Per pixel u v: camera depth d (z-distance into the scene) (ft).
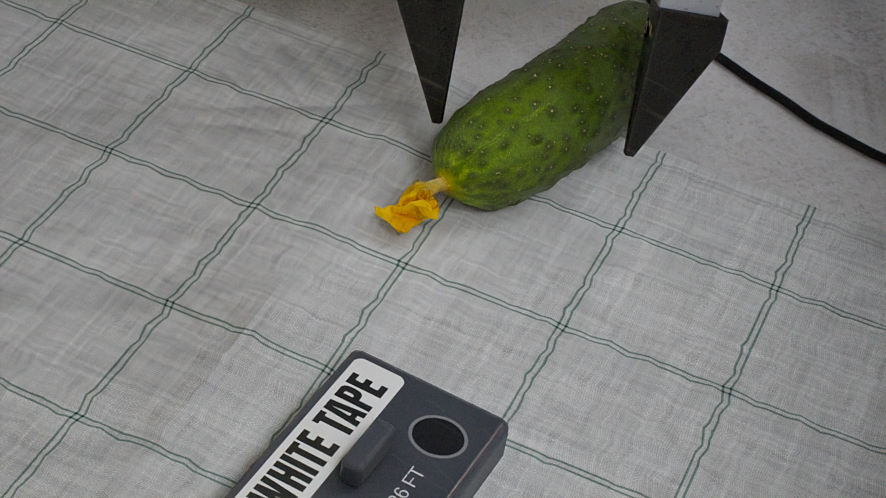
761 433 2.010
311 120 2.362
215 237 2.173
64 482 1.868
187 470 1.895
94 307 2.066
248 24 2.514
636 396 2.035
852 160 2.410
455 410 1.906
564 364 2.063
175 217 2.194
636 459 1.963
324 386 1.918
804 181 2.366
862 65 2.580
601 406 2.019
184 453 1.910
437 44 2.189
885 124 2.478
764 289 2.193
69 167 2.248
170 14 2.515
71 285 2.089
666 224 2.268
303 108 2.379
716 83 2.514
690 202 2.306
